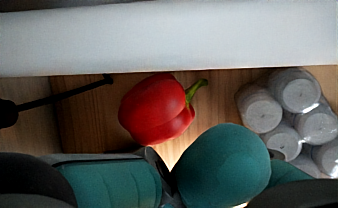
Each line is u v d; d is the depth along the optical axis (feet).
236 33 0.331
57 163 0.165
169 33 0.343
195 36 0.339
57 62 0.376
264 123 0.877
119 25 0.349
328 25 0.315
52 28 0.363
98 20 0.353
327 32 0.317
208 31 0.335
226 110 1.136
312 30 0.319
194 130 1.180
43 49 0.372
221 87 1.113
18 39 0.374
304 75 0.825
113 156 0.242
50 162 0.166
